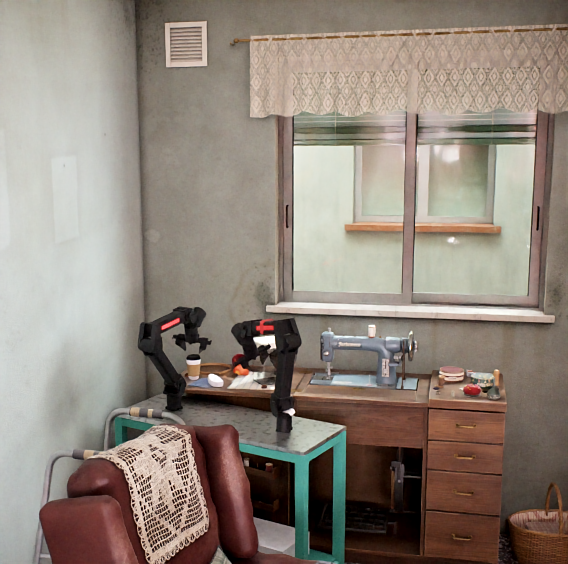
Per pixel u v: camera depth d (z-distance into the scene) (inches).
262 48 167.11
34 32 133.56
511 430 171.39
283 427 147.38
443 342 171.31
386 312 171.66
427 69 160.45
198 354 170.26
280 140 174.98
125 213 172.29
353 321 174.74
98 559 92.37
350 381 166.16
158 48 173.73
